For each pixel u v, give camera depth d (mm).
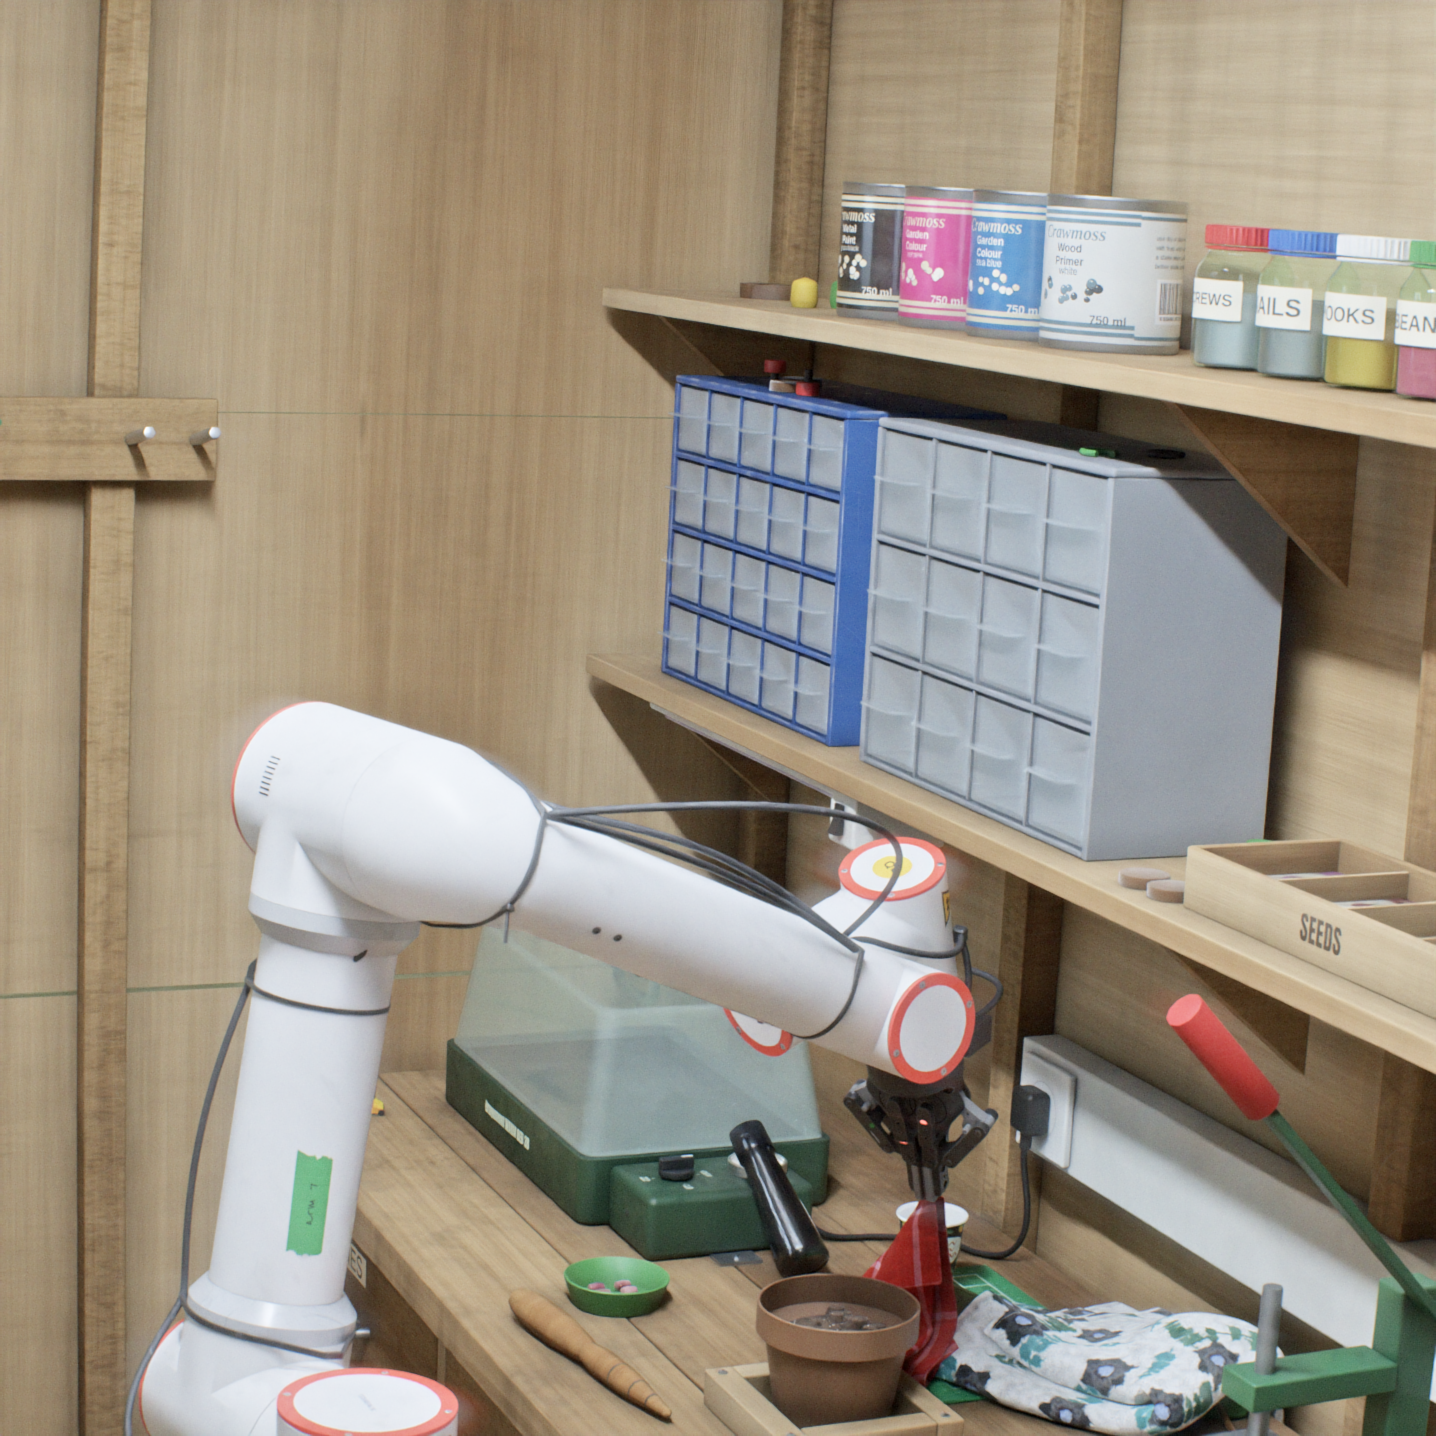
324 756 1965
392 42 3042
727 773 3330
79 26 2915
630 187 3170
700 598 3008
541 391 3170
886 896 2103
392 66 3046
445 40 3063
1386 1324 2009
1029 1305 2556
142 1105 3130
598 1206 2748
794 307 2864
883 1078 2341
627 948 1969
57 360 2964
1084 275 2346
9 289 2933
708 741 3179
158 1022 3122
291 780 1976
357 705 3150
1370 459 2322
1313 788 2402
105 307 2935
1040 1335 2407
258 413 3055
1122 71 2644
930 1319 2436
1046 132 2771
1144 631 2308
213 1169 3173
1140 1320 2482
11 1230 3096
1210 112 2516
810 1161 2827
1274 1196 2379
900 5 3034
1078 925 2748
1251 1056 2489
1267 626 2351
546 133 3123
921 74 2996
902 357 3048
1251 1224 2409
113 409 2935
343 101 3033
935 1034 2135
